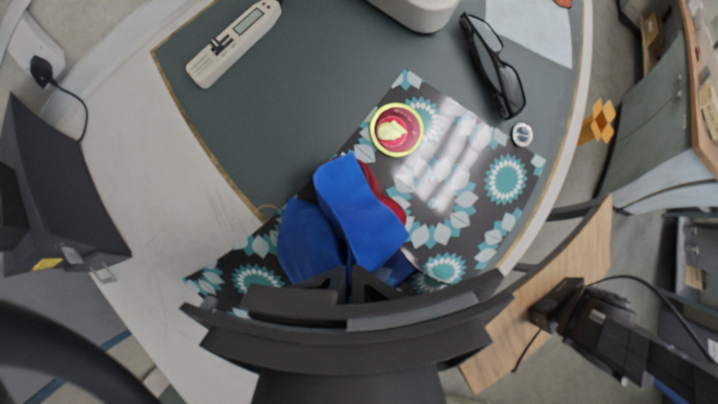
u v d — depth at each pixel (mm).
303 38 322
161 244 134
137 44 320
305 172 213
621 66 938
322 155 225
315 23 337
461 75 273
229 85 279
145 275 77
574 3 331
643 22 888
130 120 238
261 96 270
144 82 277
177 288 85
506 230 141
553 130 205
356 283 60
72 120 216
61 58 201
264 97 269
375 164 215
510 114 208
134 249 109
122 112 244
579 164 664
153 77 283
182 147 224
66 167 119
